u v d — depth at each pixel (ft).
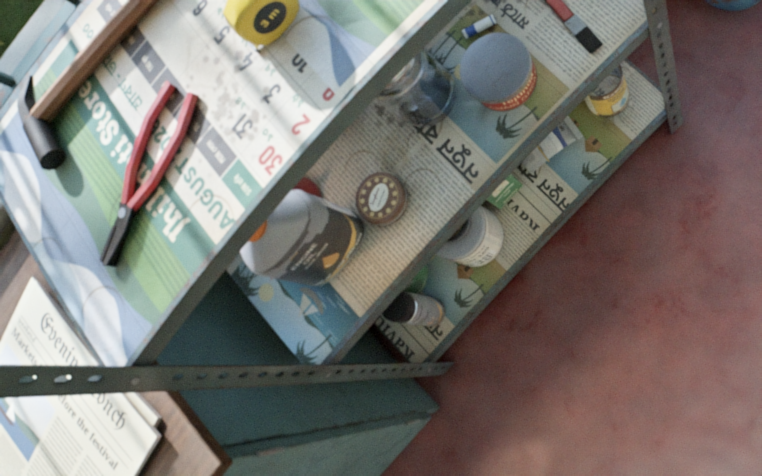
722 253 4.716
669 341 4.659
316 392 3.320
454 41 3.176
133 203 1.813
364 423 3.517
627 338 4.661
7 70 2.212
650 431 4.601
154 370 1.903
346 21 1.903
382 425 3.678
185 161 1.864
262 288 3.060
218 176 1.858
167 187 1.856
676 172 4.770
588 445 4.591
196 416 2.256
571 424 4.604
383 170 3.114
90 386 1.669
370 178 3.032
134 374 1.824
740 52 4.856
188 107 1.847
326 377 3.080
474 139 3.127
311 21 1.904
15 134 1.878
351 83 1.884
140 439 2.132
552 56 3.166
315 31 1.901
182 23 1.910
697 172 4.770
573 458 4.582
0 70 2.213
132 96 1.886
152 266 1.832
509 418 4.607
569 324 4.669
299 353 3.030
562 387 4.628
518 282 4.696
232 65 1.893
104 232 1.842
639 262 4.710
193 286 1.839
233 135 1.871
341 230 2.849
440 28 1.984
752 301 4.685
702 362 4.646
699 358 4.648
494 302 4.683
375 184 3.029
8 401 2.143
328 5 1.909
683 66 4.845
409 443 4.587
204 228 1.843
